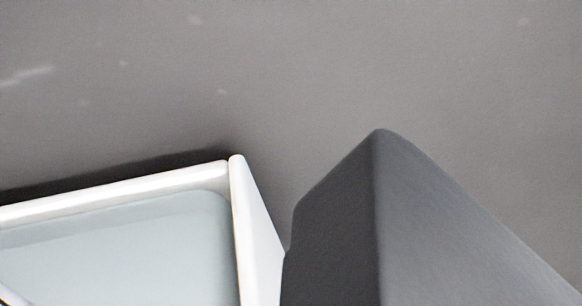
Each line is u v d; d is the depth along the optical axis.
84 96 0.260
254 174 0.290
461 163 0.297
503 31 0.259
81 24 0.242
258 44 0.253
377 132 0.054
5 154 0.273
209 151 0.281
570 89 0.278
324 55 0.258
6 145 0.270
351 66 0.262
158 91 0.261
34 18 0.239
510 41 0.262
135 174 0.285
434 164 0.057
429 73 0.267
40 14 0.238
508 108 0.281
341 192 0.051
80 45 0.247
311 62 0.260
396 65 0.264
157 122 0.270
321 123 0.277
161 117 0.269
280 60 0.258
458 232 0.052
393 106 0.275
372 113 0.276
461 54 0.263
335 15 0.249
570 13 0.257
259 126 0.275
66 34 0.244
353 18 0.250
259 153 0.284
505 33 0.259
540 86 0.276
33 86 0.255
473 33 0.258
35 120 0.264
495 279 0.051
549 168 0.303
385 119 0.279
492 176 0.303
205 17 0.245
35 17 0.239
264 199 0.299
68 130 0.268
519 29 0.259
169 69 0.256
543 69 0.271
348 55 0.259
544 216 0.321
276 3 0.244
